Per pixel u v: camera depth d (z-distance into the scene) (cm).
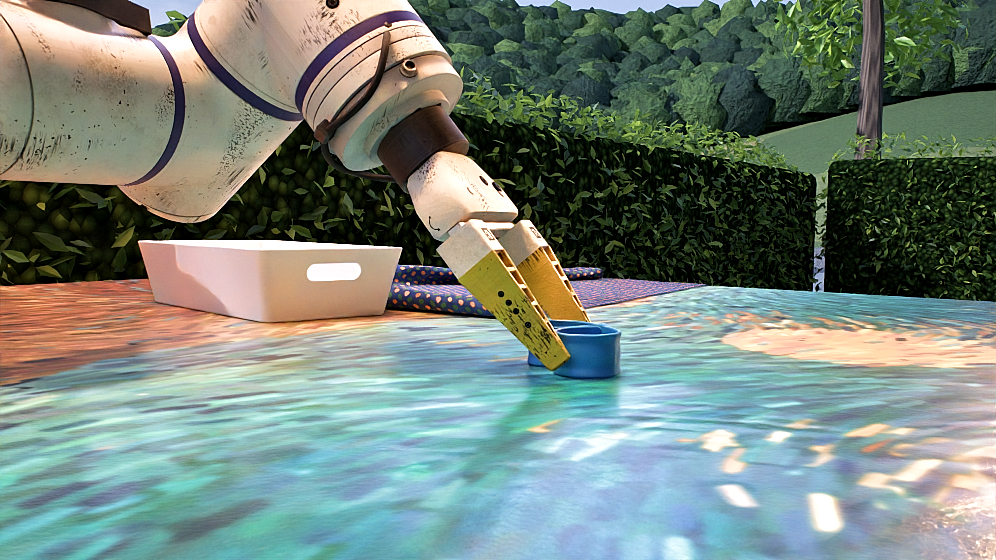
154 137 55.9
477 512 28.6
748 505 29.6
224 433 38.4
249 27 57.8
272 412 42.6
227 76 59.2
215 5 59.0
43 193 265.7
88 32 52.4
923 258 836.9
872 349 66.7
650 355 62.2
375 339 68.3
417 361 58.2
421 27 58.0
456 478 32.2
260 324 76.6
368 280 83.3
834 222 879.3
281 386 49.1
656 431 39.8
